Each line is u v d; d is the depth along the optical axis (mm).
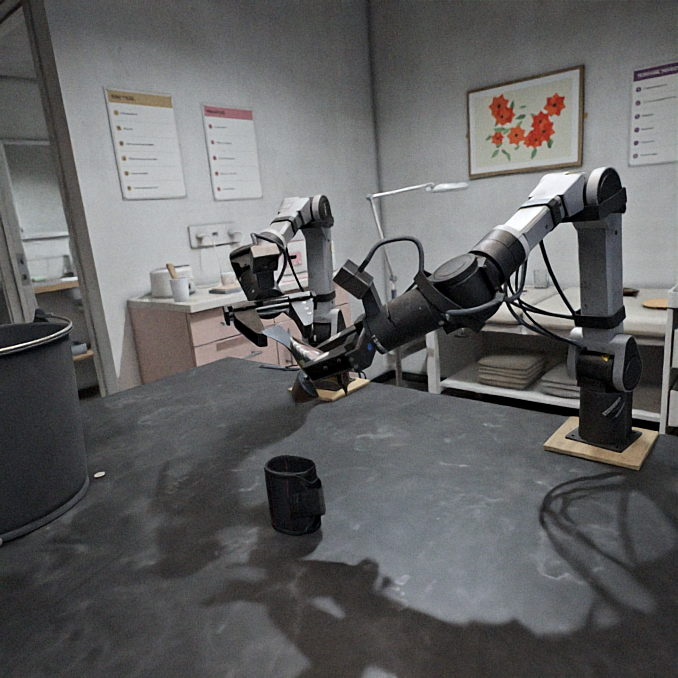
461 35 2813
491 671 471
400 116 3158
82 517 784
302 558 647
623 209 724
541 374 2665
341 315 1207
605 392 826
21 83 3540
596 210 690
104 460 972
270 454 938
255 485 834
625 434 851
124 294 2143
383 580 597
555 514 691
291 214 1053
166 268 2164
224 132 2433
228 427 1076
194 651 521
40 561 687
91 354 3692
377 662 490
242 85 2492
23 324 911
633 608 527
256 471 879
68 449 800
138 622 566
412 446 921
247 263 901
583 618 520
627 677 454
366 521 712
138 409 1229
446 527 684
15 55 3094
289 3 2665
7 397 704
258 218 2638
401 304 637
